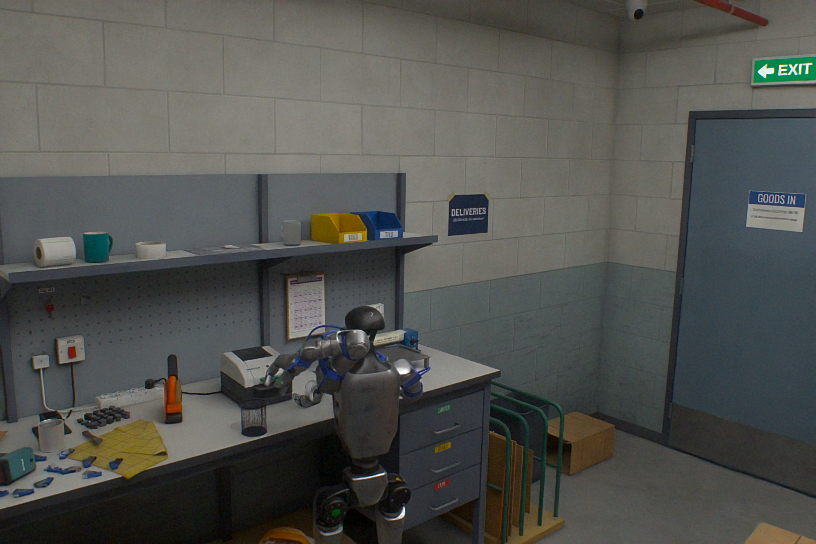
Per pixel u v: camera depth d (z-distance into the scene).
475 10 3.446
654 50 4.145
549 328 4.229
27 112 2.194
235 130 2.688
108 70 2.343
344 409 2.143
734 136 3.822
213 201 2.655
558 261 4.194
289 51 2.794
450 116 3.434
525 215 3.926
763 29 3.648
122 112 2.395
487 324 3.840
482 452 2.992
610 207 4.488
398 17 3.134
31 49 2.174
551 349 4.274
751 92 3.734
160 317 2.579
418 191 3.364
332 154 3.004
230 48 2.625
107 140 2.375
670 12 4.041
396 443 2.666
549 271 4.148
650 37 4.156
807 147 3.534
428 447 2.761
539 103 3.872
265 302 2.836
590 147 4.251
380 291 3.275
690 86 3.997
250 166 2.753
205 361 2.726
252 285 2.819
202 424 2.293
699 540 3.246
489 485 3.161
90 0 2.270
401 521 2.367
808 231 3.572
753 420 3.889
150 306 2.556
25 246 2.235
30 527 2.375
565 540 3.247
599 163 4.338
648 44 4.171
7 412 2.241
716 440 4.070
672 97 4.090
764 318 3.792
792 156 3.596
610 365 4.608
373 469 2.239
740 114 3.781
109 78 2.349
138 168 2.460
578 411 4.578
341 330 2.055
